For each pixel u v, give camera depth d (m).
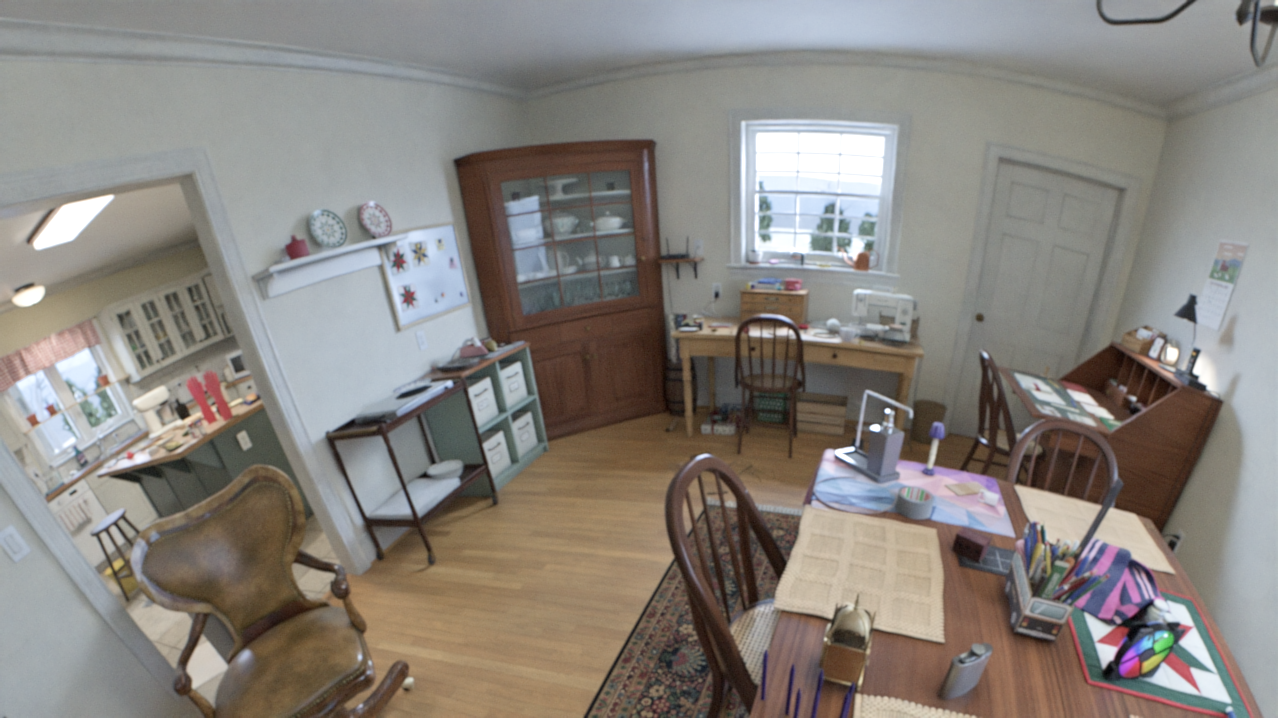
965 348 3.067
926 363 3.246
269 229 1.344
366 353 2.128
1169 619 0.908
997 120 1.883
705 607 1.115
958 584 1.104
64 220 1.186
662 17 1.408
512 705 1.880
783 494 2.891
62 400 2.535
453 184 2.140
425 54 1.365
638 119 2.347
